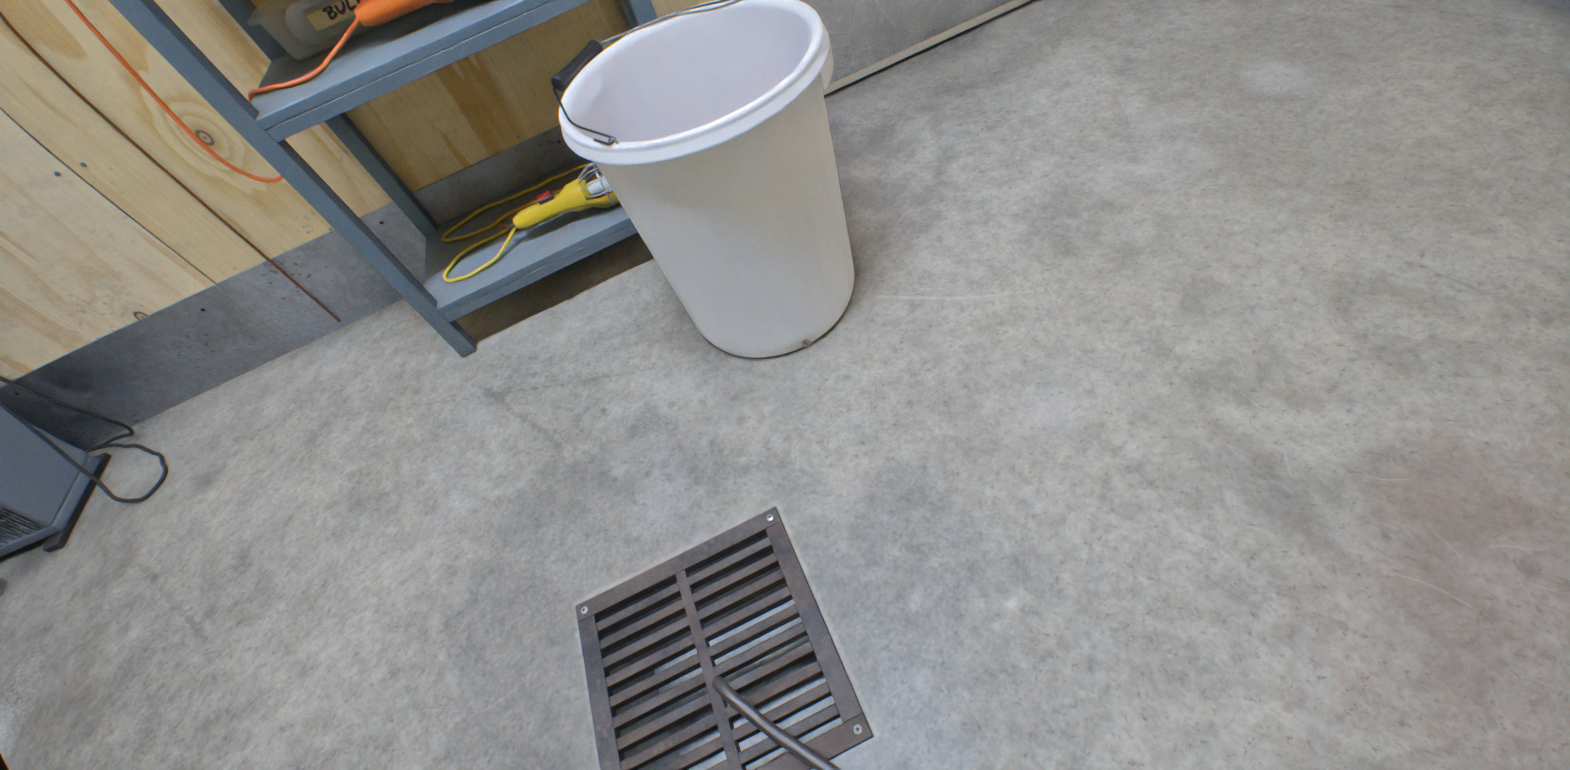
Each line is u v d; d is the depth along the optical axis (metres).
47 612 1.102
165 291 1.241
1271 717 0.595
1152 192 1.043
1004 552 0.751
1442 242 0.853
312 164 1.190
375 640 0.896
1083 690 0.646
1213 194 1.007
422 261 1.388
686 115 1.007
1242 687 0.614
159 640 0.998
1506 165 0.901
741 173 0.756
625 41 0.905
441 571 0.940
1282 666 0.616
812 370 0.996
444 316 1.165
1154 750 0.602
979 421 0.866
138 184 1.111
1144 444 0.787
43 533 1.193
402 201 1.262
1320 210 0.936
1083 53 1.338
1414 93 1.031
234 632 0.969
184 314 1.280
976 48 1.458
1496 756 0.537
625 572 0.862
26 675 1.024
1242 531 0.699
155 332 1.282
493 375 1.184
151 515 1.190
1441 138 0.961
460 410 1.148
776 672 0.741
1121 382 0.847
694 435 0.976
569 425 1.056
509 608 0.873
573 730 0.751
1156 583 0.689
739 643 0.766
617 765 0.713
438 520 1.002
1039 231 1.054
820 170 0.842
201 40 1.017
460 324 1.310
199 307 1.282
